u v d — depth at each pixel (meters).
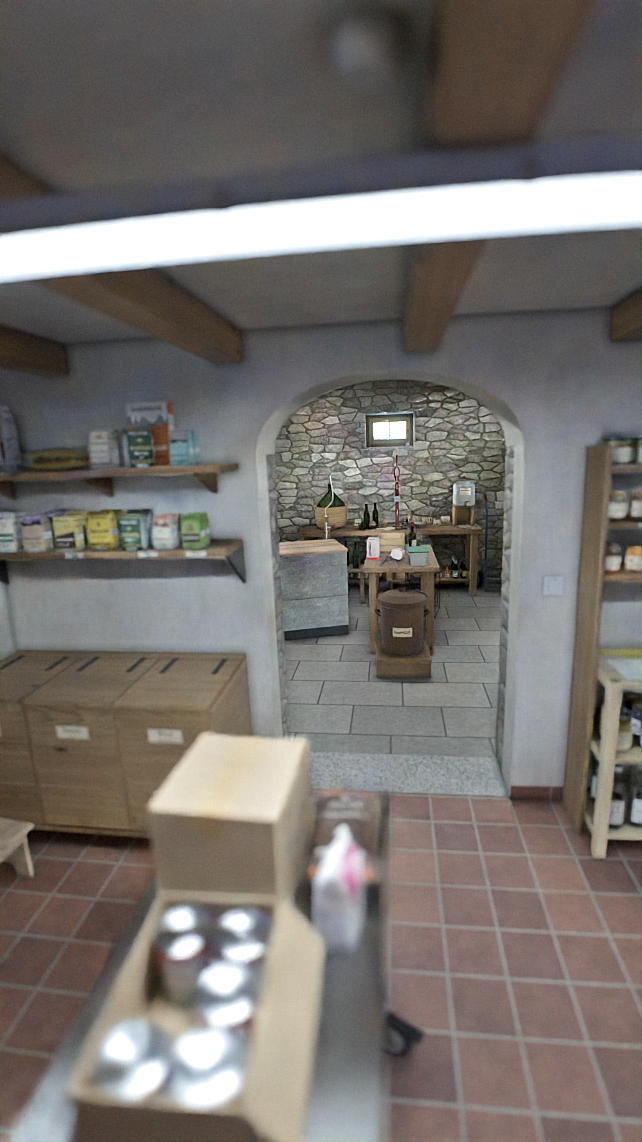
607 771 2.232
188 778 1.188
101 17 0.637
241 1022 0.790
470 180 0.724
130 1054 0.742
